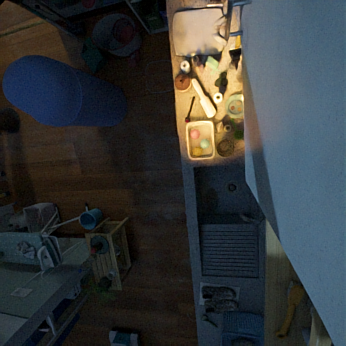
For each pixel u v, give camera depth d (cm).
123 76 202.0
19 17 208.2
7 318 138.8
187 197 123.4
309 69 15.7
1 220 257.5
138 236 243.7
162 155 213.7
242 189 139.5
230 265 132.1
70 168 240.1
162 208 228.4
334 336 13.6
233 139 110.1
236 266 131.0
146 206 231.8
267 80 28.4
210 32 99.0
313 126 15.7
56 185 250.2
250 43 38.8
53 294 160.7
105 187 236.6
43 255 173.5
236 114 105.7
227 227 131.3
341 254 12.7
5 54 221.8
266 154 31.9
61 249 229.3
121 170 227.3
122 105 198.3
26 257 174.7
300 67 17.3
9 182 264.7
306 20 15.4
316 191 15.8
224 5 95.7
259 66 32.7
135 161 221.3
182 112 112.0
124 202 236.3
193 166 118.1
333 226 13.6
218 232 132.0
